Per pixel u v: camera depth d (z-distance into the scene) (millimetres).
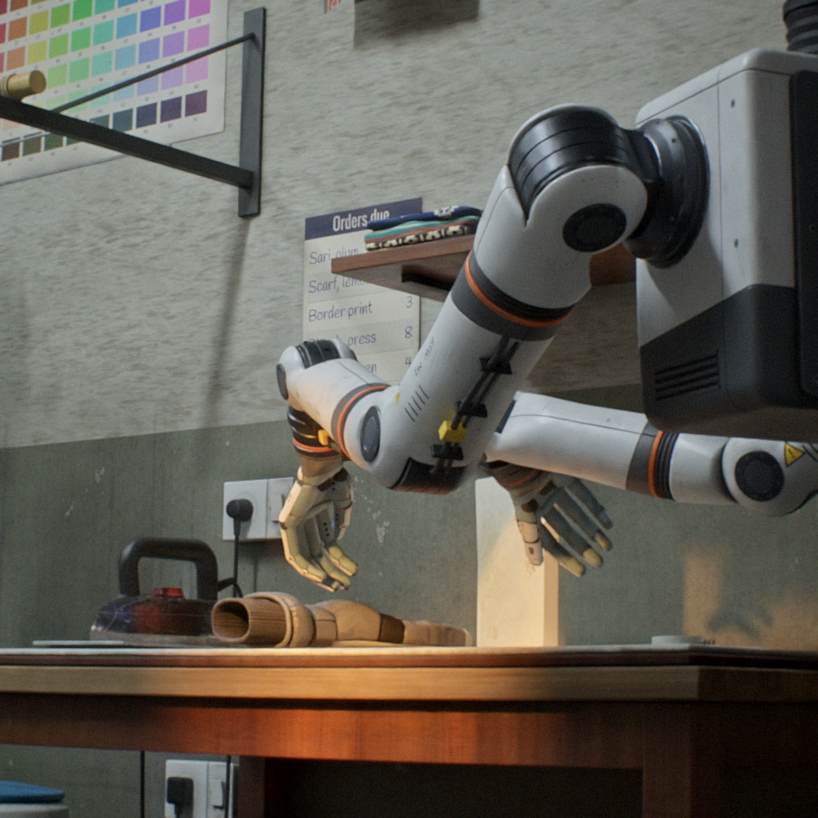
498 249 1564
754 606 2435
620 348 2614
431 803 2699
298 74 3050
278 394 2982
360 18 2986
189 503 3066
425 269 2567
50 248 3355
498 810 2629
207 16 3194
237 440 3022
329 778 2817
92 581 3177
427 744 1977
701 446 1904
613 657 1832
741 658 1845
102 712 2271
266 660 2098
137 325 3195
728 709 1850
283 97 3063
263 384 3004
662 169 1536
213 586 2568
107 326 3239
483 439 1724
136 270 3214
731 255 1491
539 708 1900
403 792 2731
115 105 3302
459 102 2843
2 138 3477
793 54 1508
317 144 3004
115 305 3234
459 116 2840
